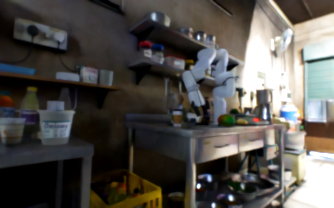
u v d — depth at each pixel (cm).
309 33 438.1
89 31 120.3
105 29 127.7
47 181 103.4
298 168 229.4
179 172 176.0
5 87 91.9
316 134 399.6
